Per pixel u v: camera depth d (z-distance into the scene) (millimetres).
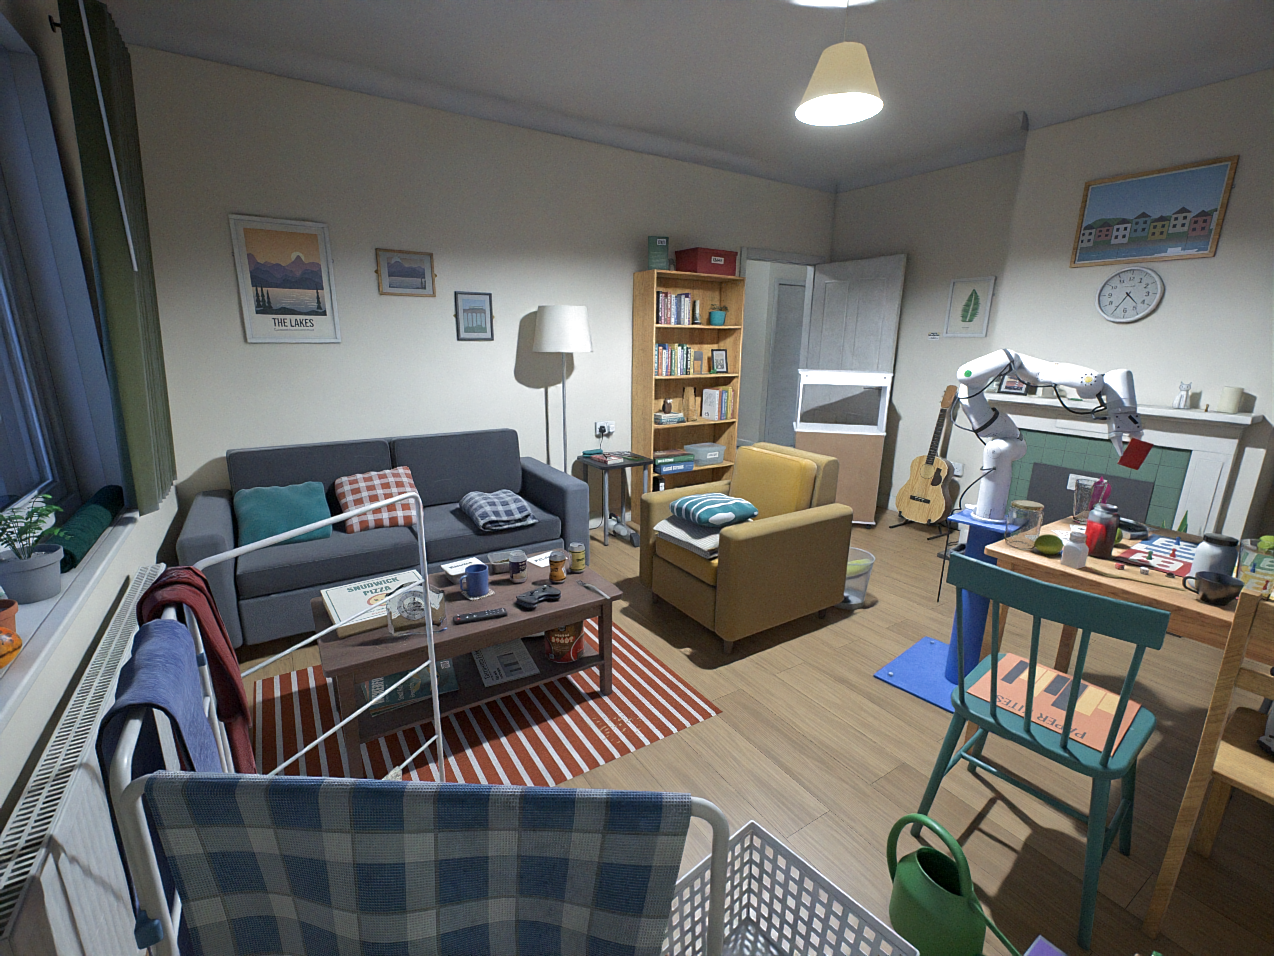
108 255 1635
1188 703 2254
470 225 3322
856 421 4701
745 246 4430
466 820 463
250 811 471
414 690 1977
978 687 1562
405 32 2492
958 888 1355
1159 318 2938
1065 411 3294
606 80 2938
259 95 2695
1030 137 3314
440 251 3266
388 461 3085
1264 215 2592
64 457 1845
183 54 2524
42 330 1794
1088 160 3102
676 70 2817
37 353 1761
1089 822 1327
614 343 3998
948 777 1858
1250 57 2554
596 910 470
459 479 3283
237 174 2715
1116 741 1358
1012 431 2166
